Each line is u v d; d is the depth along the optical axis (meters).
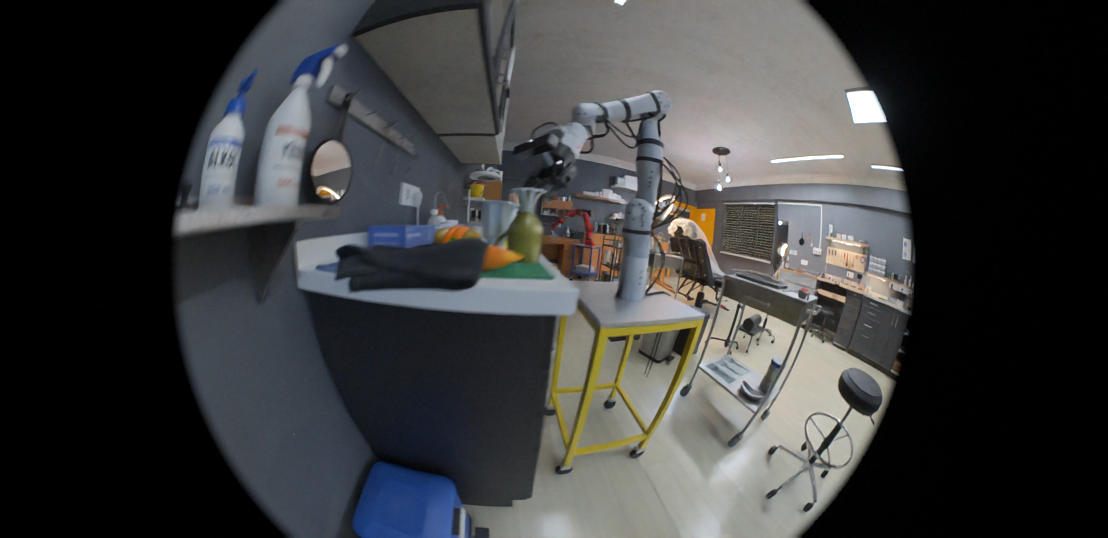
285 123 0.078
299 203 0.204
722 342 1.694
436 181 0.963
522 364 0.311
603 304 0.603
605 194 4.297
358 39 0.157
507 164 4.103
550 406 0.954
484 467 0.362
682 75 1.229
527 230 0.423
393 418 0.302
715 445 0.598
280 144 0.083
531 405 0.331
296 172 0.124
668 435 0.766
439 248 0.273
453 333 0.286
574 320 2.294
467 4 0.173
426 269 0.245
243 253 0.084
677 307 0.597
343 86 0.208
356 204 0.393
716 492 0.330
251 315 0.095
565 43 1.201
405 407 0.300
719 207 4.092
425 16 0.177
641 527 0.305
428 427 0.316
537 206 4.362
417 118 0.607
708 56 0.827
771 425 0.521
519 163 4.133
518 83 1.904
